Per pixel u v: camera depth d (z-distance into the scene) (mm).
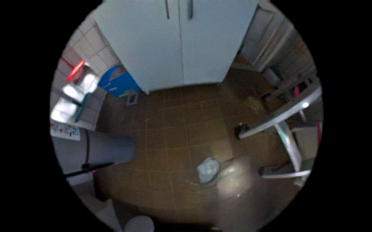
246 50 865
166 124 510
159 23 174
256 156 388
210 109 552
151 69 382
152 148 442
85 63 311
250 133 329
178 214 248
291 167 137
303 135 241
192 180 360
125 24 133
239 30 198
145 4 95
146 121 520
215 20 175
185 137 474
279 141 405
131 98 610
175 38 248
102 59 396
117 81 426
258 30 481
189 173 380
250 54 817
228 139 459
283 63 496
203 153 430
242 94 615
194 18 172
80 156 93
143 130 491
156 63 354
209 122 512
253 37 620
